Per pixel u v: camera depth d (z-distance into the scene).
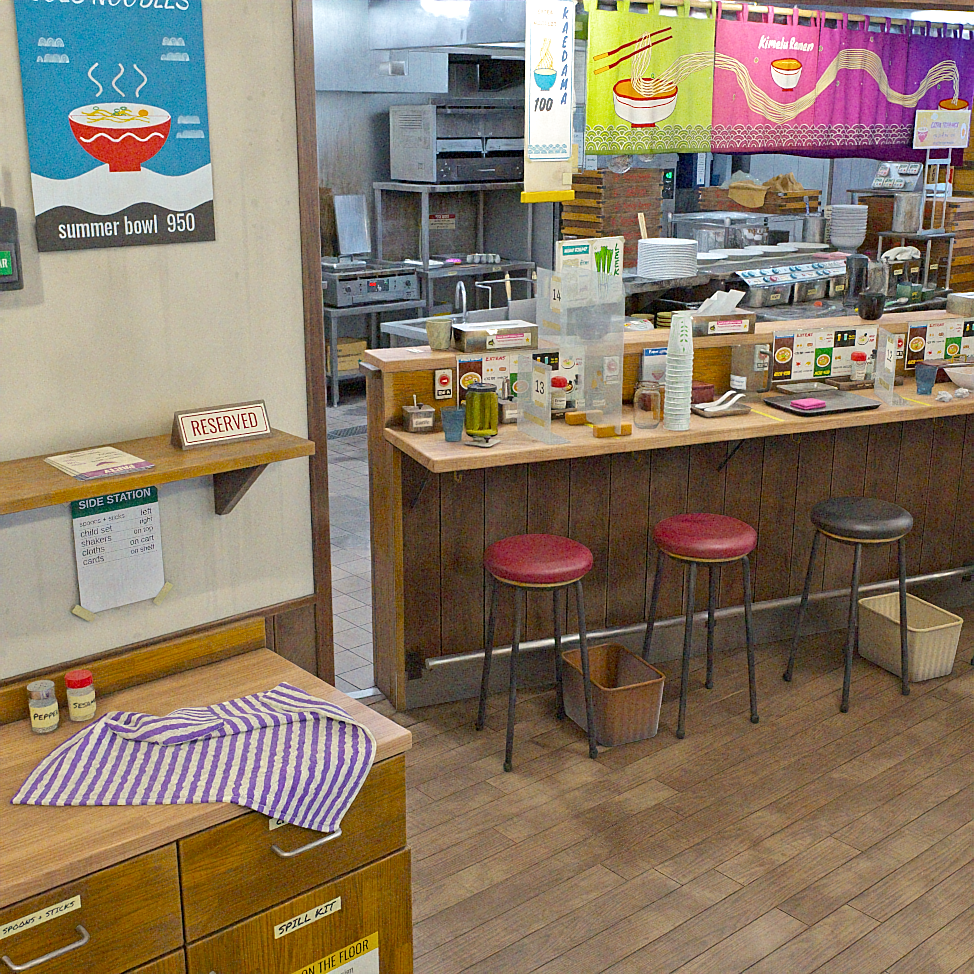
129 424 2.095
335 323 7.970
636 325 5.567
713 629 4.070
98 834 1.735
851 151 7.697
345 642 4.504
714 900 3.034
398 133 8.410
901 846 3.262
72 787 1.845
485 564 3.585
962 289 7.066
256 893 1.893
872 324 4.419
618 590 4.207
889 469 4.540
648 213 8.679
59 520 2.051
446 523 3.886
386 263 8.442
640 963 2.807
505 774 3.609
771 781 3.577
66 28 1.886
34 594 2.050
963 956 2.836
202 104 2.052
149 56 1.977
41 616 2.066
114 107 1.958
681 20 5.247
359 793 1.985
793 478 4.378
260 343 2.224
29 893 1.643
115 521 2.111
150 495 2.142
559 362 3.958
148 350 2.089
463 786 3.544
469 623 4.011
